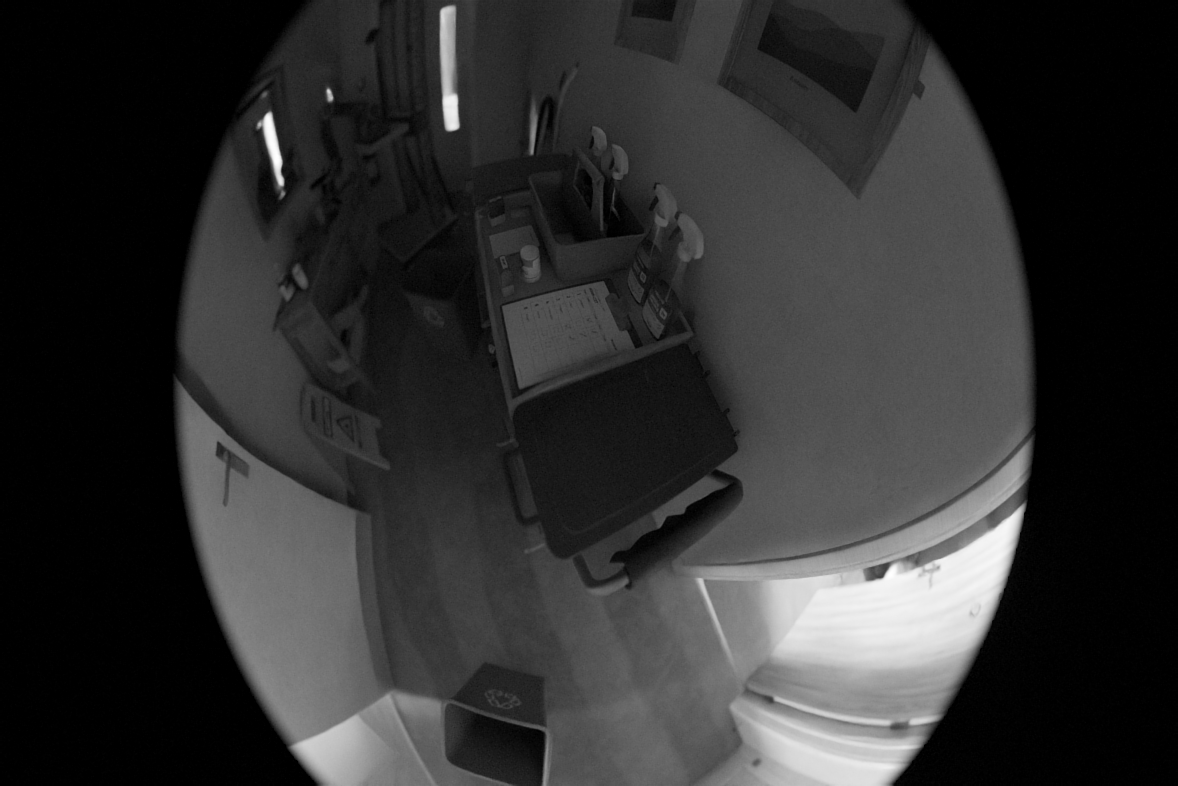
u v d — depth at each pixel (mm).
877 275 263
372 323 1492
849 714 290
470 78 1467
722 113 442
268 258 430
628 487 471
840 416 392
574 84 993
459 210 2175
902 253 203
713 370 744
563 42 935
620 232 803
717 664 1037
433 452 1267
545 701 703
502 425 1422
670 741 804
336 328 1121
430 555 1044
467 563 1082
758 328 559
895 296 237
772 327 520
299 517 462
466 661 860
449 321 1238
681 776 673
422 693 692
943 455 162
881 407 298
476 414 1415
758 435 626
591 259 680
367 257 1499
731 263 584
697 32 372
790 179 367
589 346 629
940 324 157
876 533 306
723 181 522
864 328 312
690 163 593
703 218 622
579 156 635
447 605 962
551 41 1048
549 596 1105
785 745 467
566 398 527
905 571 973
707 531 464
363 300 1302
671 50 449
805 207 360
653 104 622
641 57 570
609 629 1081
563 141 1310
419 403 1358
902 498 250
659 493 481
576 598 1125
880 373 293
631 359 597
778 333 508
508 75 1626
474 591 1032
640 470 488
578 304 678
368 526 961
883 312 267
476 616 980
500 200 720
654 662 1027
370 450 1038
